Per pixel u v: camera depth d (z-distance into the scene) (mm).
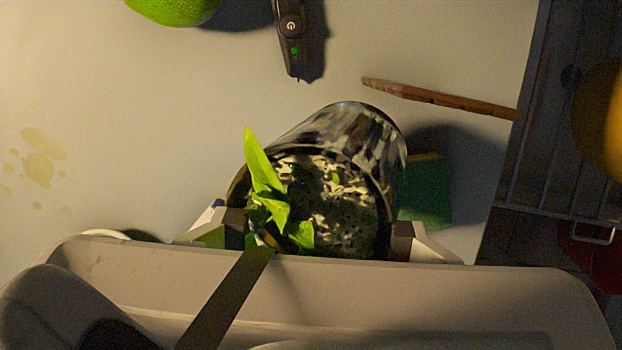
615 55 1065
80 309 53
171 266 156
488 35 421
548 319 153
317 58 405
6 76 363
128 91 387
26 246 399
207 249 169
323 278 161
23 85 368
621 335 1388
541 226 1486
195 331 118
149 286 145
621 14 972
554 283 171
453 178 444
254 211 230
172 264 157
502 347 143
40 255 144
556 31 1033
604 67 761
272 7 376
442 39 416
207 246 194
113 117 389
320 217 228
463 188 447
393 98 421
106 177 399
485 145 442
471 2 412
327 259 173
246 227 220
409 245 211
